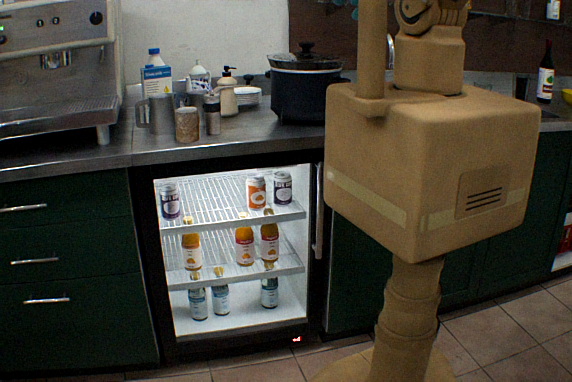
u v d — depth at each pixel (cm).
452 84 92.3
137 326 154.6
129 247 143.2
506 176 91.2
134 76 181.6
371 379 126.5
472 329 192.1
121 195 136.4
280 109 151.9
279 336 174.6
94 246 139.7
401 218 86.8
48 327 145.2
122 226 140.0
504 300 209.9
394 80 98.5
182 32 180.4
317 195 150.3
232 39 187.1
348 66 202.6
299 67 142.9
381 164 89.8
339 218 160.2
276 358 180.9
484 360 172.8
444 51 89.1
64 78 142.8
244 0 182.2
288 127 151.8
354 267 170.9
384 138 87.4
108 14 123.5
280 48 194.0
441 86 91.8
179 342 164.0
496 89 227.6
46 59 126.0
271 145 140.6
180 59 184.4
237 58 190.7
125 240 141.9
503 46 220.2
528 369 164.3
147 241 145.7
